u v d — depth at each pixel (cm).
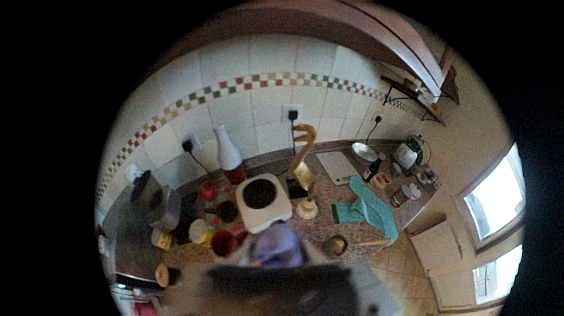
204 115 25.2
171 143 23.4
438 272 106.2
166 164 27.1
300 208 46.7
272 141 50.4
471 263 56.1
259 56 17.4
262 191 42.5
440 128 66.1
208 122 28.2
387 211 54.3
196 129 27.1
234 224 41.9
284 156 59.9
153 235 22.9
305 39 15.5
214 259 34.6
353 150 62.8
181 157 30.5
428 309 100.0
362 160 62.2
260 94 30.0
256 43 12.6
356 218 49.9
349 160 67.8
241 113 32.8
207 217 40.8
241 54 14.2
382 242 34.9
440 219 100.4
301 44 17.2
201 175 43.3
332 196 53.9
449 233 82.4
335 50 21.0
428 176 81.4
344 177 57.9
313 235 44.8
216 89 20.4
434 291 114.1
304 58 22.7
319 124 53.0
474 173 47.3
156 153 20.5
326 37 14.1
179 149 27.6
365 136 73.5
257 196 41.3
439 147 77.3
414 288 117.9
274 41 13.9
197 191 45.2
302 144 59.9
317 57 23.2
